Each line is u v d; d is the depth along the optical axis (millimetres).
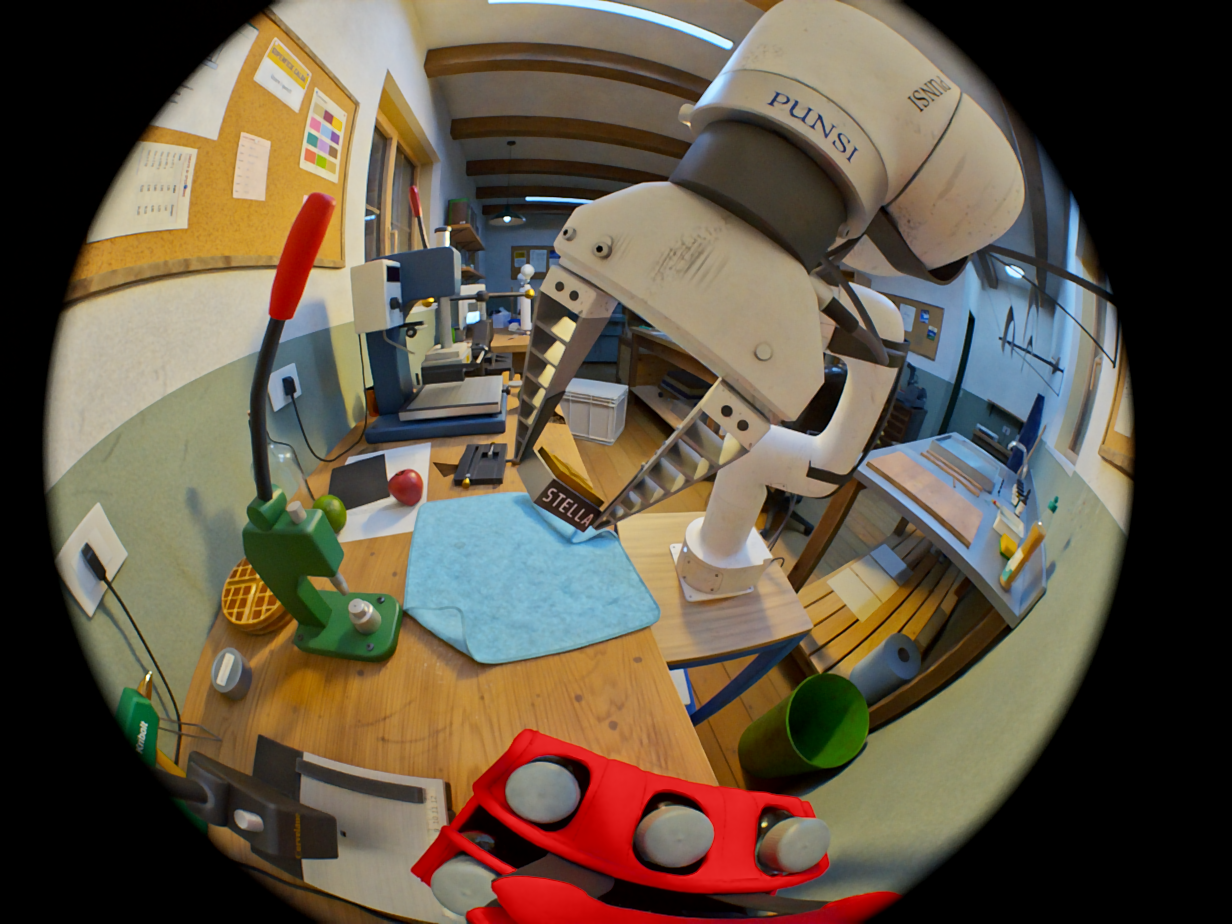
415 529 455
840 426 275
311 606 236
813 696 604
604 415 2487
